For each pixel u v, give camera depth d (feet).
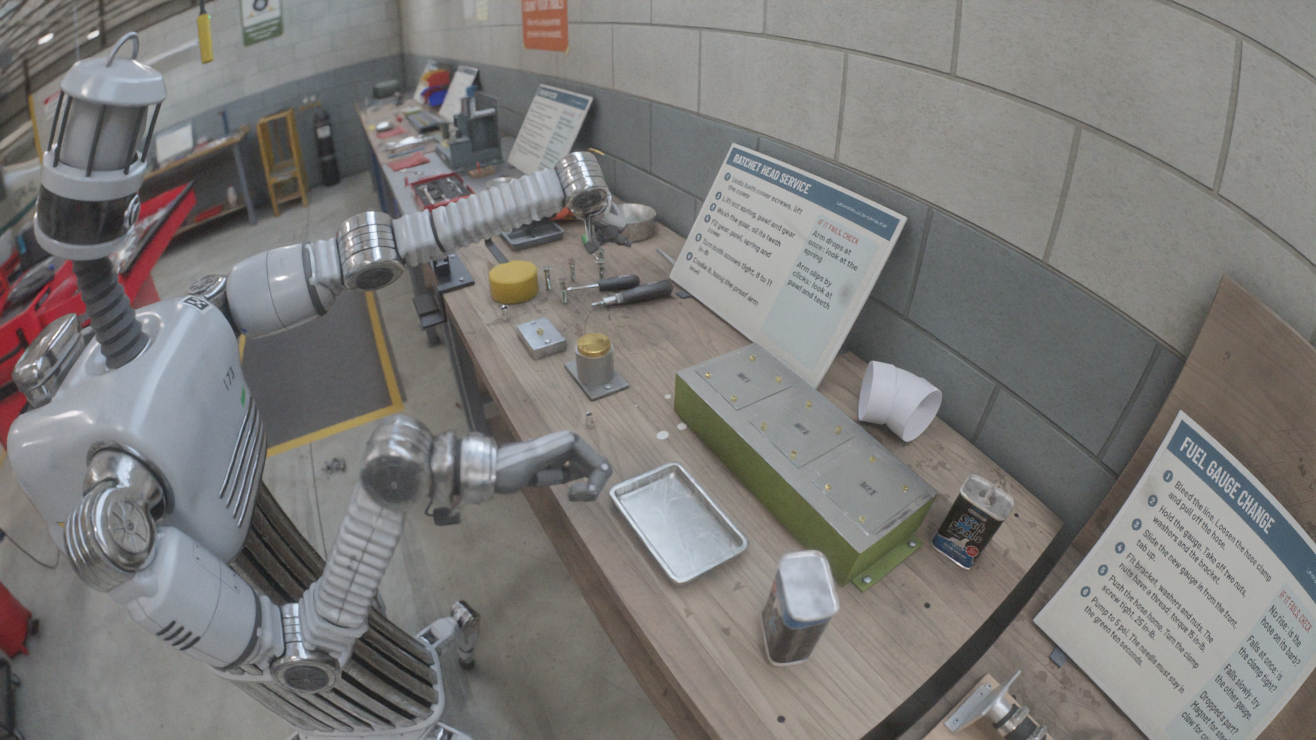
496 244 4.422
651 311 3.557
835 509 1.974
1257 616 0.806
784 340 3.054
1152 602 1.249
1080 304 1.814
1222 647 0.907
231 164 14.107
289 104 14.270
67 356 1.296
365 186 15.584
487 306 3.629
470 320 3.493
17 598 3.273
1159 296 1.439
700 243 3.651
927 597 1.869
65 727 2.297
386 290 9.929
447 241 2.430
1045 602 1.741
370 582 1.564
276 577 2.083
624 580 2.021
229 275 2.079
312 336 8.651
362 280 2.316
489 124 6.295
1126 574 1.377
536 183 2.457
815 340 2.894
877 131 2.519
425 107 10.545
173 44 9.944
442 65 9.895
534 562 5.357
